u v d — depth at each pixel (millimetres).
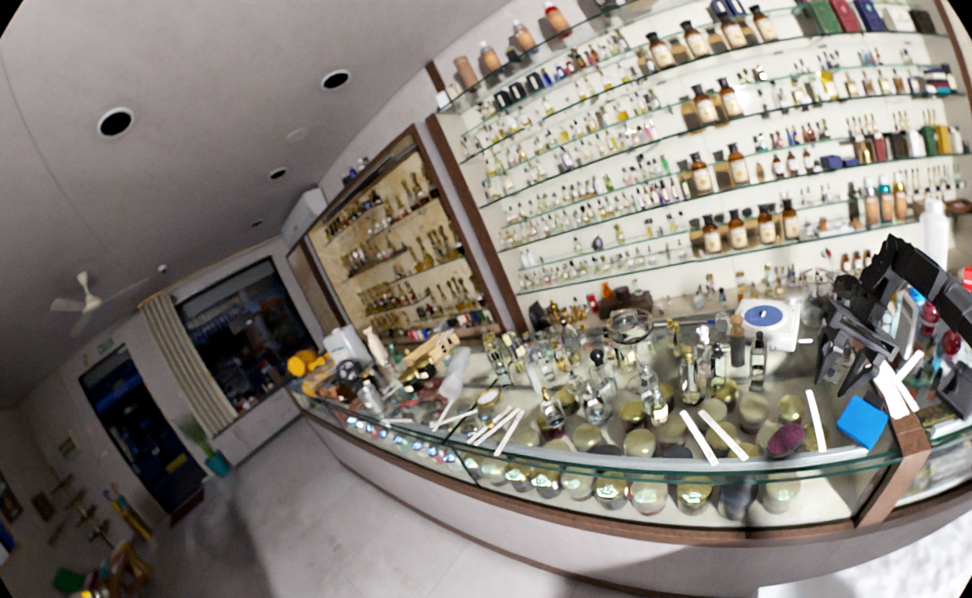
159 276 2190
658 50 877
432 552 1244
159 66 462
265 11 609
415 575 1124
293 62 1028
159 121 710
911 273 98
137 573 840
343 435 1471
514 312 2014
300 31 843
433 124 1644
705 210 1302
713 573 448
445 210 2245
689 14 813
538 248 1990
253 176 1940
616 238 1669
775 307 535
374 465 1436
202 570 1186
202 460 2720
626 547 571
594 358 617
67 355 1289
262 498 2084
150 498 1902
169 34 376
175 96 670
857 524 175
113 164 634
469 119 1779
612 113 1330
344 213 2971
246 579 1150
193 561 1275
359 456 1547
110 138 507
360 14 932
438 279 2645
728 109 869
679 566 503
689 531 442
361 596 1035
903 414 150
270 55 878
